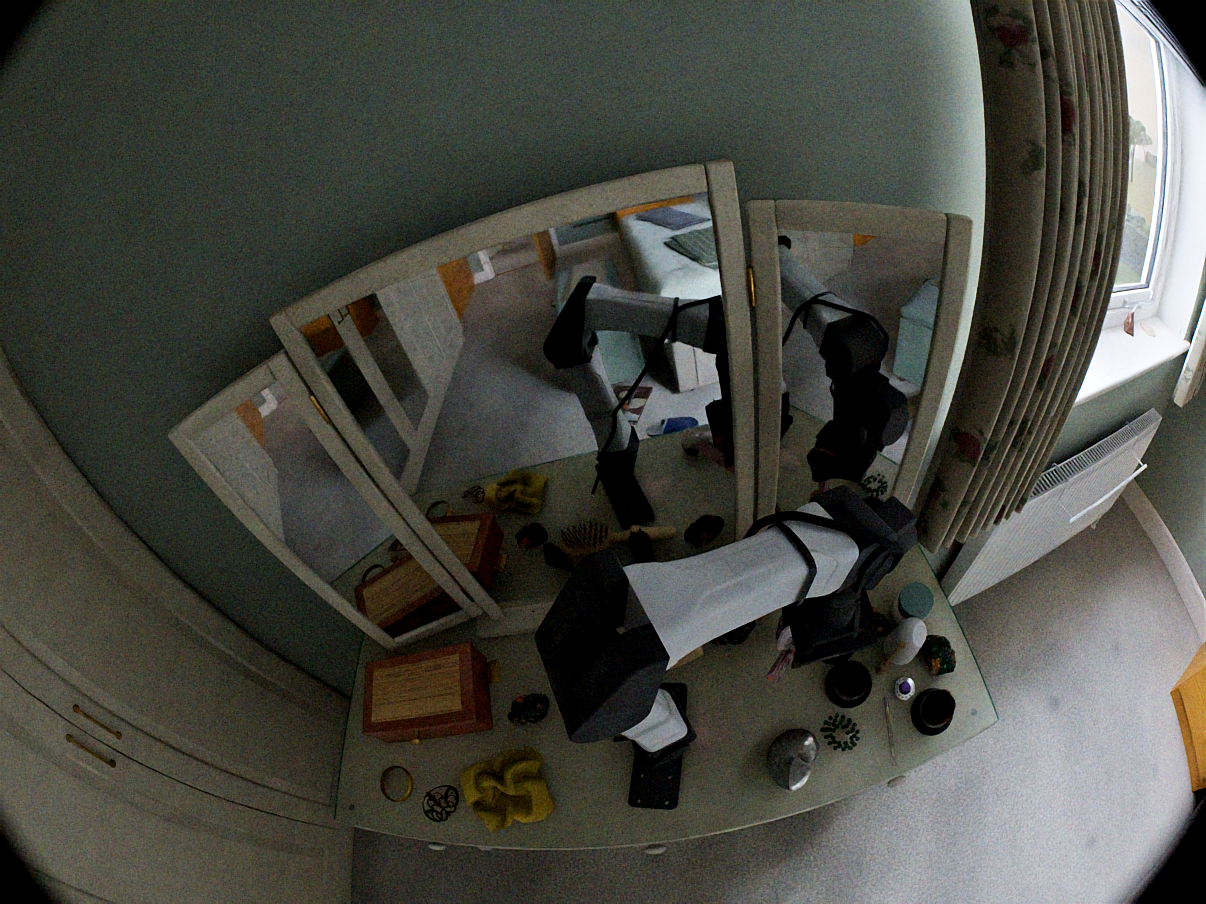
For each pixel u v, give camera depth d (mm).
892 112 312
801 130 340
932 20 223
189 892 319
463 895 849
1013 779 621
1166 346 492
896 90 294
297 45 239
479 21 264
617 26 277
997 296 351
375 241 394
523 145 350
